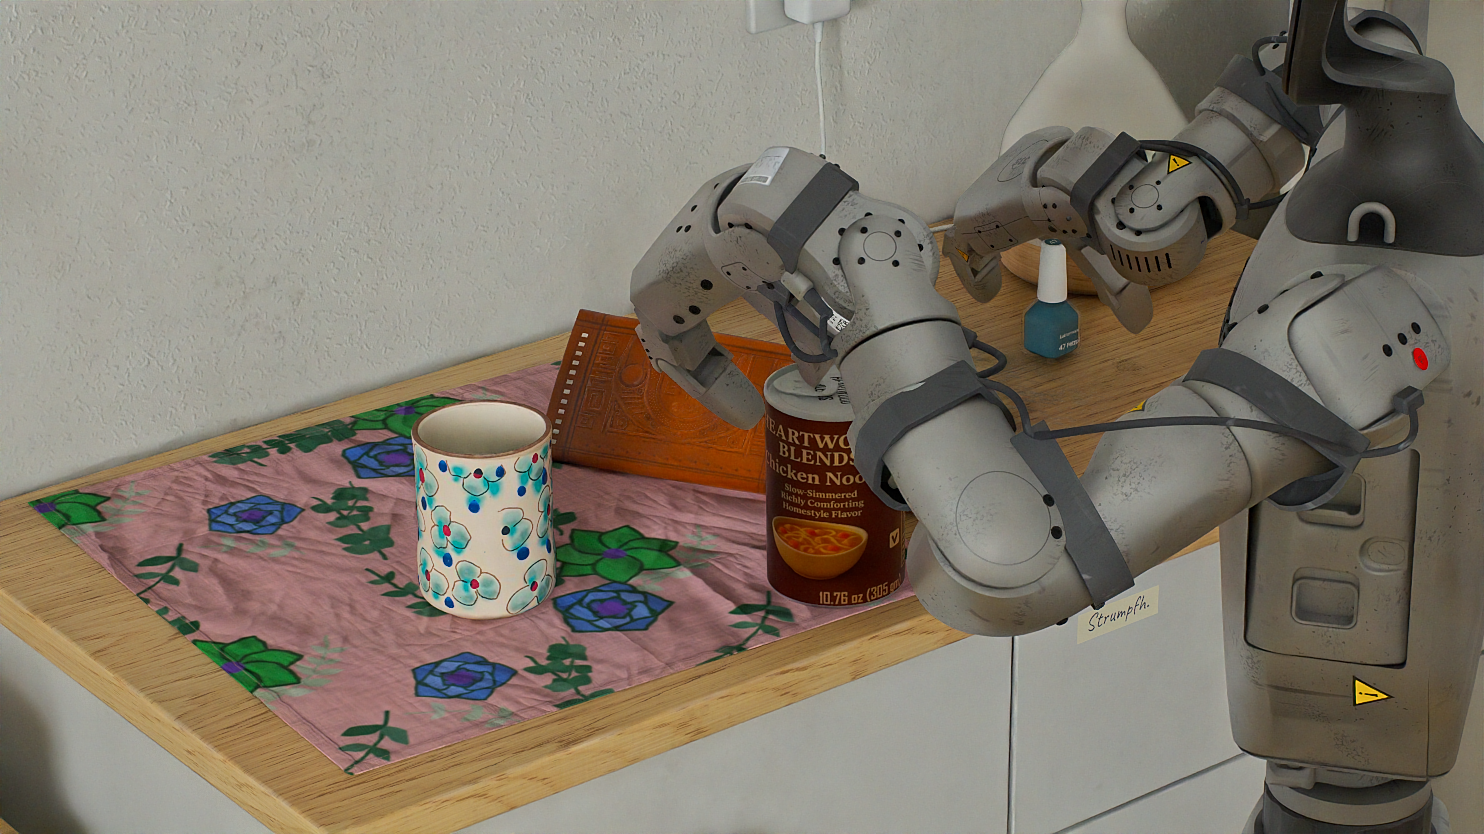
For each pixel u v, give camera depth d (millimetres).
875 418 1684
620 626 2025
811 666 1995
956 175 2593
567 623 2029
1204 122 2152
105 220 2184
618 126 2396
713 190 1815
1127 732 2192
